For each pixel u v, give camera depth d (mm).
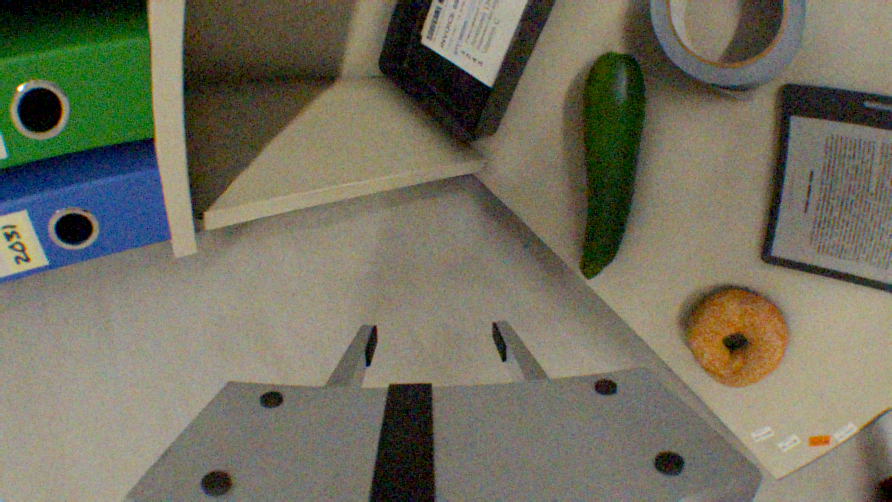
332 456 69
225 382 227
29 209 137
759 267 257
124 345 209
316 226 370
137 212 194
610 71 268
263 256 319
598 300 435
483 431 79
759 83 216
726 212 271
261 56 392
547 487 61
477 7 398
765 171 242
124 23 148
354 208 410
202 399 211
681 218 300
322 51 441
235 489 55
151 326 230
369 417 84
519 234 479
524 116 396
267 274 307
